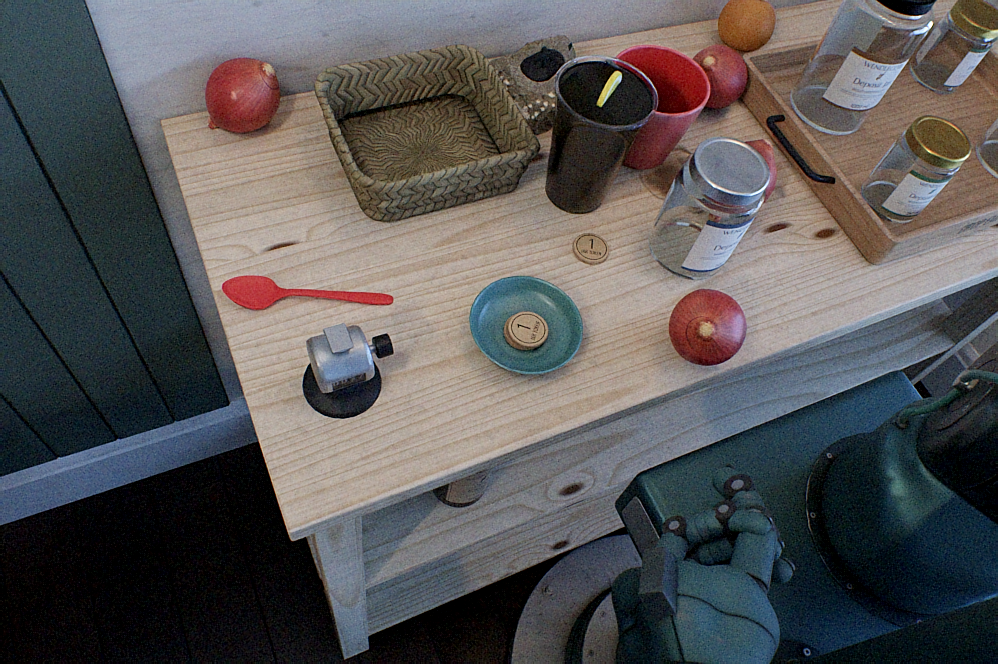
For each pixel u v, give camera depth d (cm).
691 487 65.6
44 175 77.5
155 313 103.0
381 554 93.9
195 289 104.0
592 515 134.3
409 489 62.6
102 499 135.8
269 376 65.6
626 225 80.3
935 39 95.6
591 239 78.0
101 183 81.3
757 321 76.4
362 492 61.6
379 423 64.9
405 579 124.0
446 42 86.5
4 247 82.7
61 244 85.9
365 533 94.9
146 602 128.3
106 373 109.3
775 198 85.7
